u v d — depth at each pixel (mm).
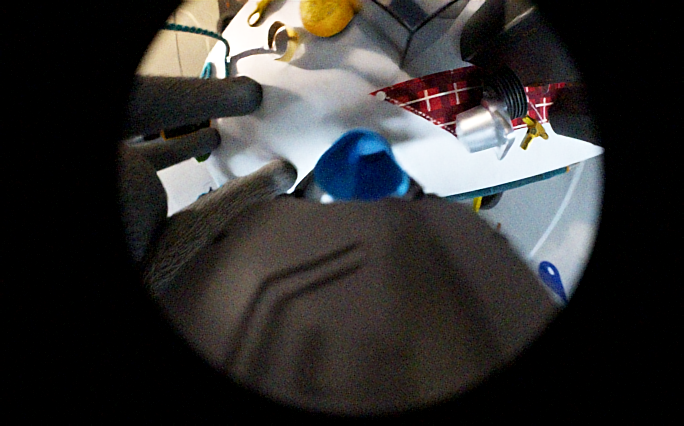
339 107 160
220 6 418
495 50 61
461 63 102
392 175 119
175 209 371
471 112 98
